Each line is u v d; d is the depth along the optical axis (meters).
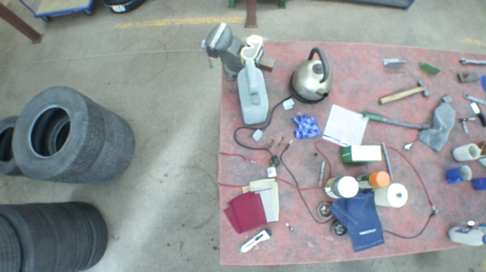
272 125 1.065
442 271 1.623
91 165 1.450
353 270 1.675
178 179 1.901
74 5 2.217
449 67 1.112
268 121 1.070
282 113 1.077
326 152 1.026
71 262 1.325
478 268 1.602
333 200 0.961
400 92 1.084
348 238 0.934
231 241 0.951
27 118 1.332
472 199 0.940
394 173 0.990
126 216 1.840
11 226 1.034
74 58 2.252
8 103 2.167
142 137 2.000
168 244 1.778
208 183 1.885
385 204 0.879
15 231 1.041
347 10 2.262
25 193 1.914
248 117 0.962
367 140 1.032
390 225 0.937
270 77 1.123
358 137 1.037
